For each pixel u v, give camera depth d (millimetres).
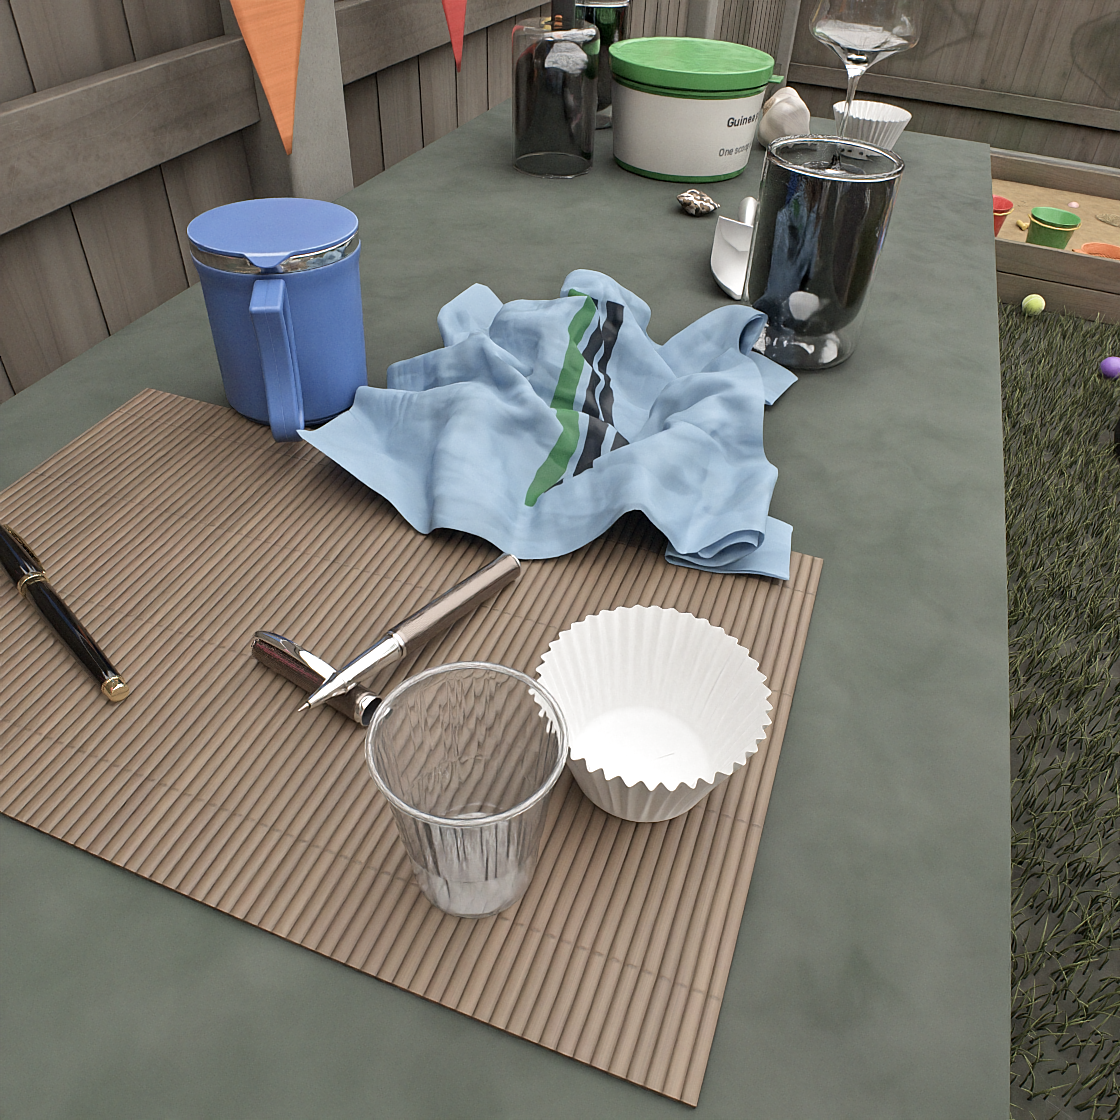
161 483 444
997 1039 258
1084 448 2166
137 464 456
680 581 403
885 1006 265
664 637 331
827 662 372
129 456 461
